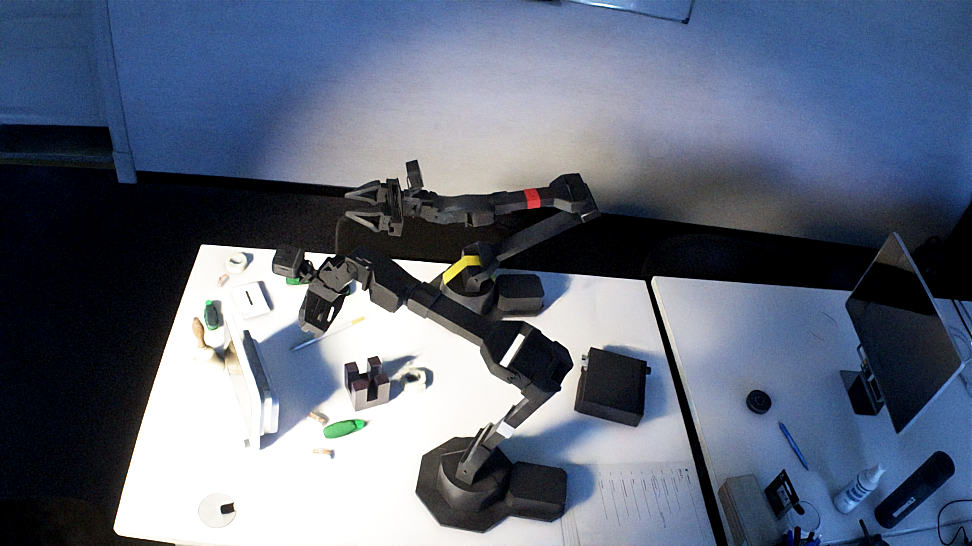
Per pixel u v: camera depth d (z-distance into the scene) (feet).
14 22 7.916
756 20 8.082
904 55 8.340
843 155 9.618
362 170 9.633
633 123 9.212
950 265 10.731
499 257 5.121
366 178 9.736
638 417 4.810
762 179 9.942
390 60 8.422
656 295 5.909
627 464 4.648
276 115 8.907
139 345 7.481
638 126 9.248
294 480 4.182
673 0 7.847
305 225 9.390
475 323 3.363
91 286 7.960
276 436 4.384
